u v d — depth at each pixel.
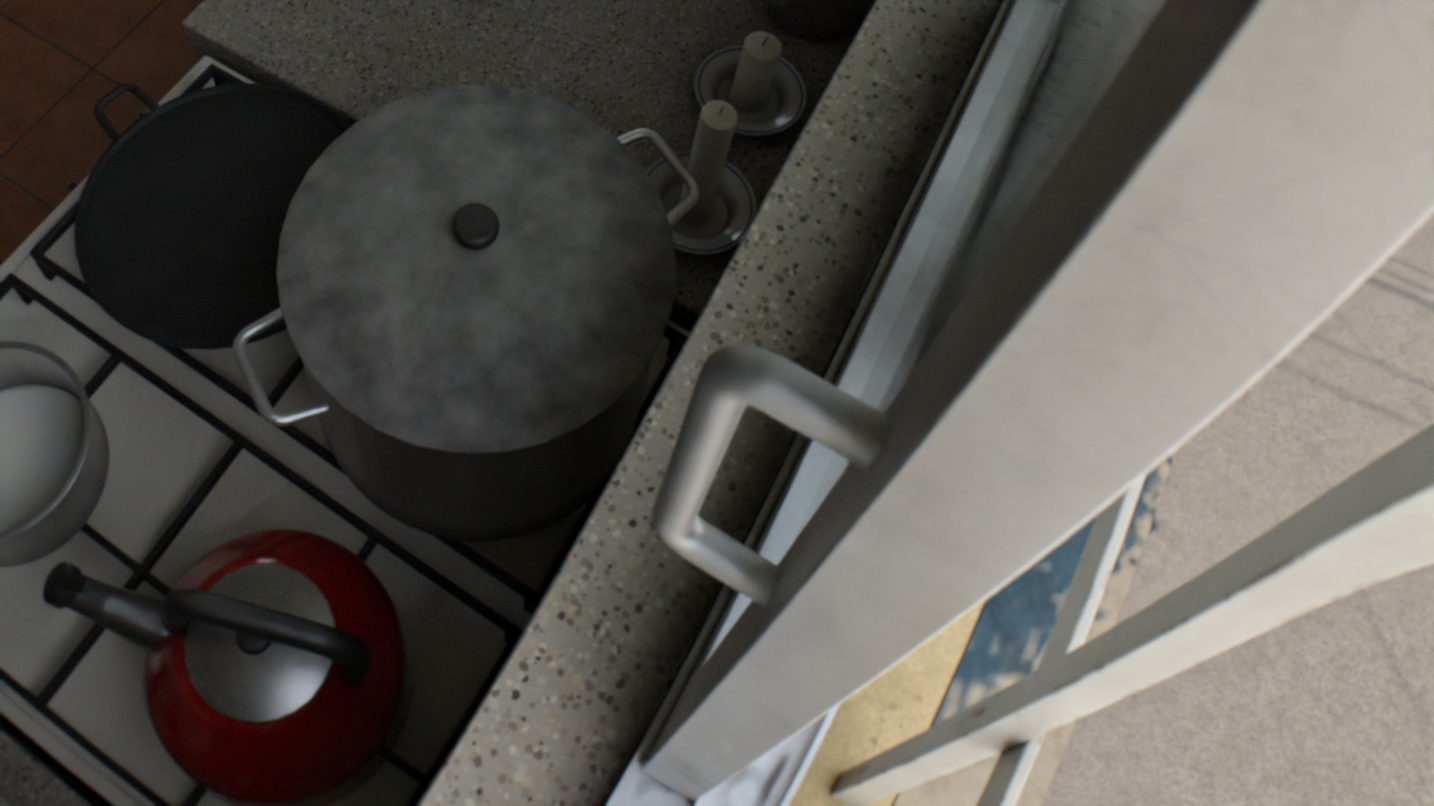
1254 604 0.201
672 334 0.957
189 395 0.972
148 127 1.078
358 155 0.822
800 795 0.460
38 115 2.168
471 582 0.882
